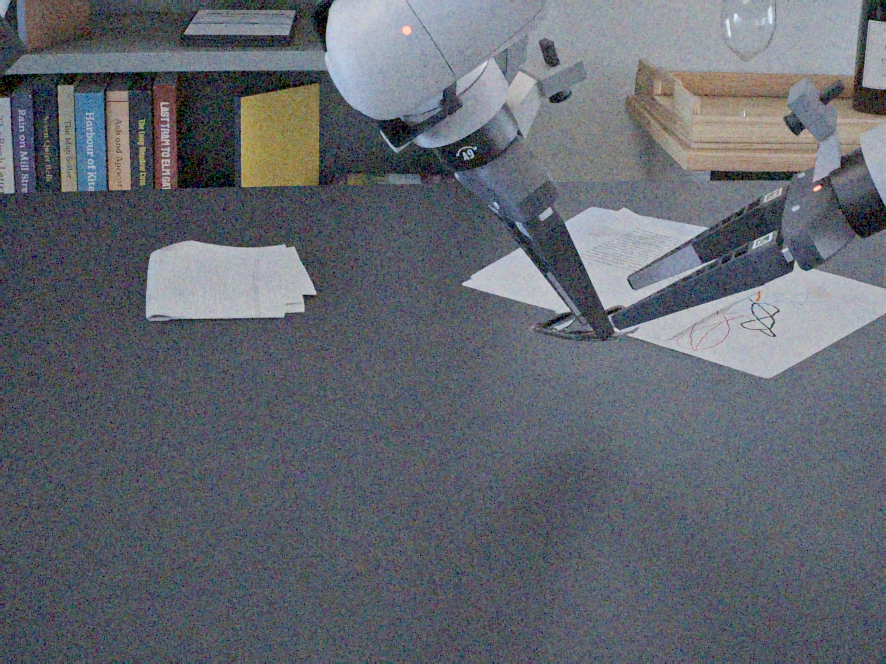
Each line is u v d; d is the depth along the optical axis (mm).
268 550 956
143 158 2021
